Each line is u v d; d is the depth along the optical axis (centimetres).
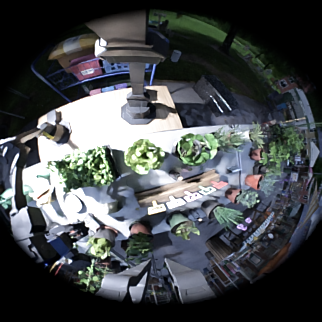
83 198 33.5
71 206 31.2
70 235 10.2
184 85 118.8
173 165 42.7
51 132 29.1
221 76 142.9
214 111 125.4
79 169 23.9
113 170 32.4
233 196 42.6
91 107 40.9
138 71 15.4
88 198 34.1
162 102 50.0
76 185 23.8
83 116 40.1
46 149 34.3
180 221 33.6
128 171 38.5
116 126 45.0
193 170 45.0
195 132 44.9
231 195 44.7
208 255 136.2
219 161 48.9
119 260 35.7
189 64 122.1
